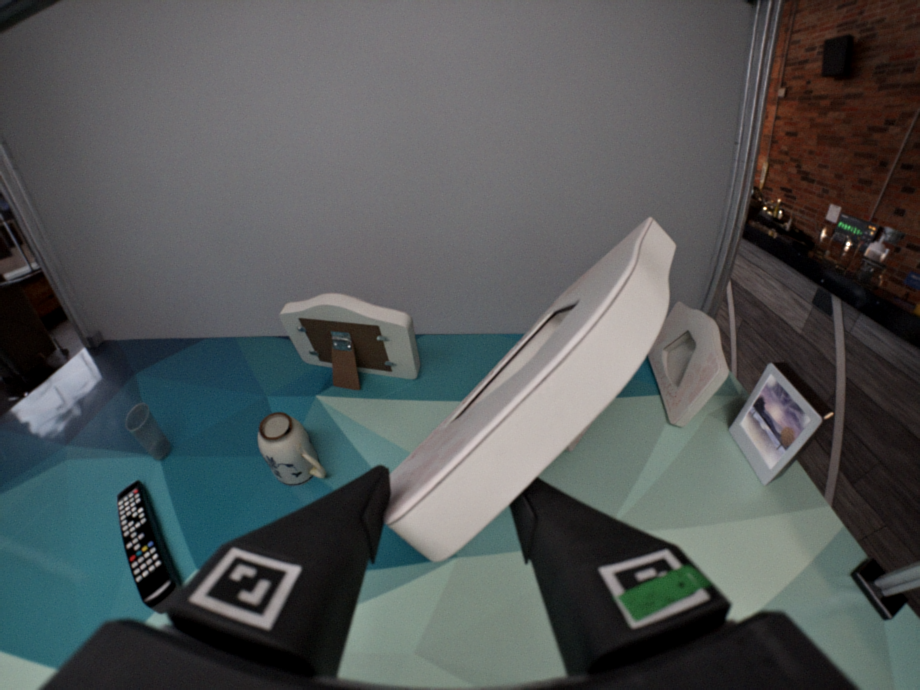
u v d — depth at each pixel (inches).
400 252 20.23
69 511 7.48
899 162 44.69
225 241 18.13
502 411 3.80
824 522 8.88
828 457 28.70
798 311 37.75
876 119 47.70
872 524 18.93
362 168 16.95
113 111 10.31
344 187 17.48
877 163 52.28
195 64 10.50
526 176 17.94
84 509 7.92
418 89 14.48
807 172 85.93
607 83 14.22
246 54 11.11
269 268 19.80
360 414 17.16
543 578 2.58
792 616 5.99
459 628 8.39
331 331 17.25
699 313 16.95
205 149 14.10
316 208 17.98
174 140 13.03
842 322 27.94
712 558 9.42
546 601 2.37
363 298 21.82
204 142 13.80
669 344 19.68
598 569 2.06
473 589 9.80
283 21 10.40
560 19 11.79
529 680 6.54
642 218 19.53
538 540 2.95
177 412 15.19
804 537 8.64
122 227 15.32
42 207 11.97
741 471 13.13
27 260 67.41
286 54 11.78
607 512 12.48
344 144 15.94
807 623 5.54
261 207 17.32
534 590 9.70
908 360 17.65
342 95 14.11
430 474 3.94
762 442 12.73
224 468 12.83
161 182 14.42
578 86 14.49
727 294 58.52
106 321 19.70
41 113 8.38
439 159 17.10
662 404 18.20
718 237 19.97
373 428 16.42
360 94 14.25
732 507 11.38
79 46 7.17
